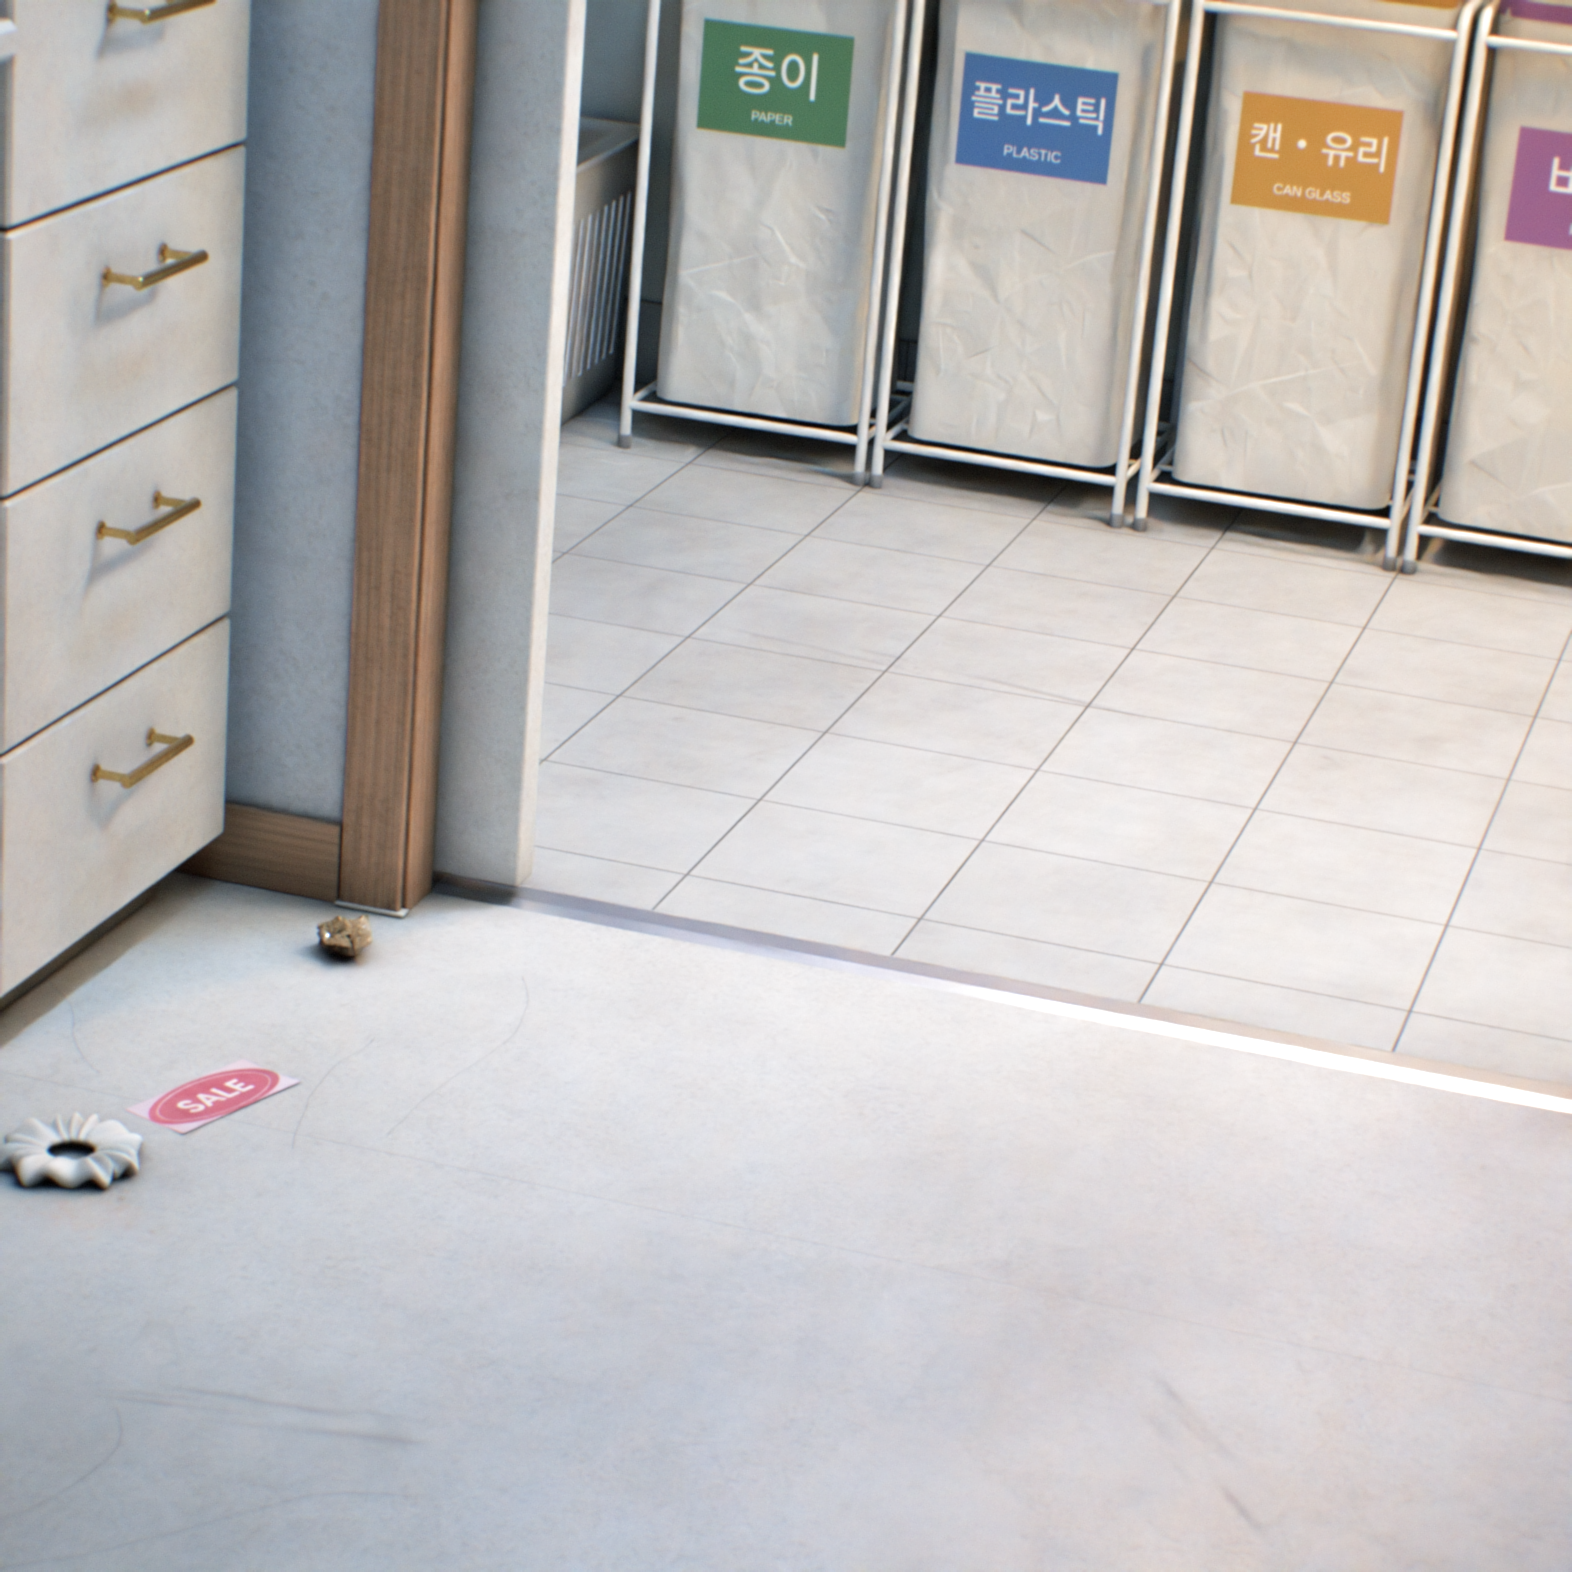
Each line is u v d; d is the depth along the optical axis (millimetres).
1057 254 4292
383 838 3099
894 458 4535
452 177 2942
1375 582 4224
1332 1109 2919
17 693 2712
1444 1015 3107
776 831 3367
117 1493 2269
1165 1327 2570
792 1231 2656
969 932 3187
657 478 4373
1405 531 4424
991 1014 3033
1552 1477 2426
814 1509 2317
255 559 3069
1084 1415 2451
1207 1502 2363
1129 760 3615
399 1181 2677
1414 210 4175
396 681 3054
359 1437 2351
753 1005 3011
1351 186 4169
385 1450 2340
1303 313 4234
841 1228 2666
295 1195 2645
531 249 2986
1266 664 3921
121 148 2721
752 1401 2432
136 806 2936
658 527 4194
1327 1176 2808
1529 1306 2642
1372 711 3809
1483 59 4075
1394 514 4246
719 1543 2273
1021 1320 2563
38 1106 2740
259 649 3092
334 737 3097
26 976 2804
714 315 4426
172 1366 2413
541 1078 2854
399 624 3038
